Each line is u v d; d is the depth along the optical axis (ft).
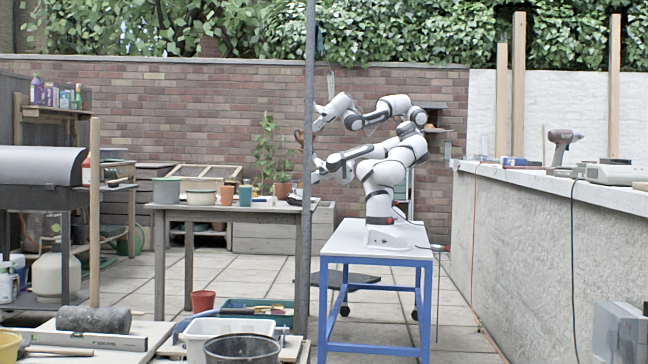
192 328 8.207
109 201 19.050
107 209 19.068
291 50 20.777
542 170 10.321
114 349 8.456
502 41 20.938
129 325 9.136
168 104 20.940
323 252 8.618
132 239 17.766
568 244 7.614
